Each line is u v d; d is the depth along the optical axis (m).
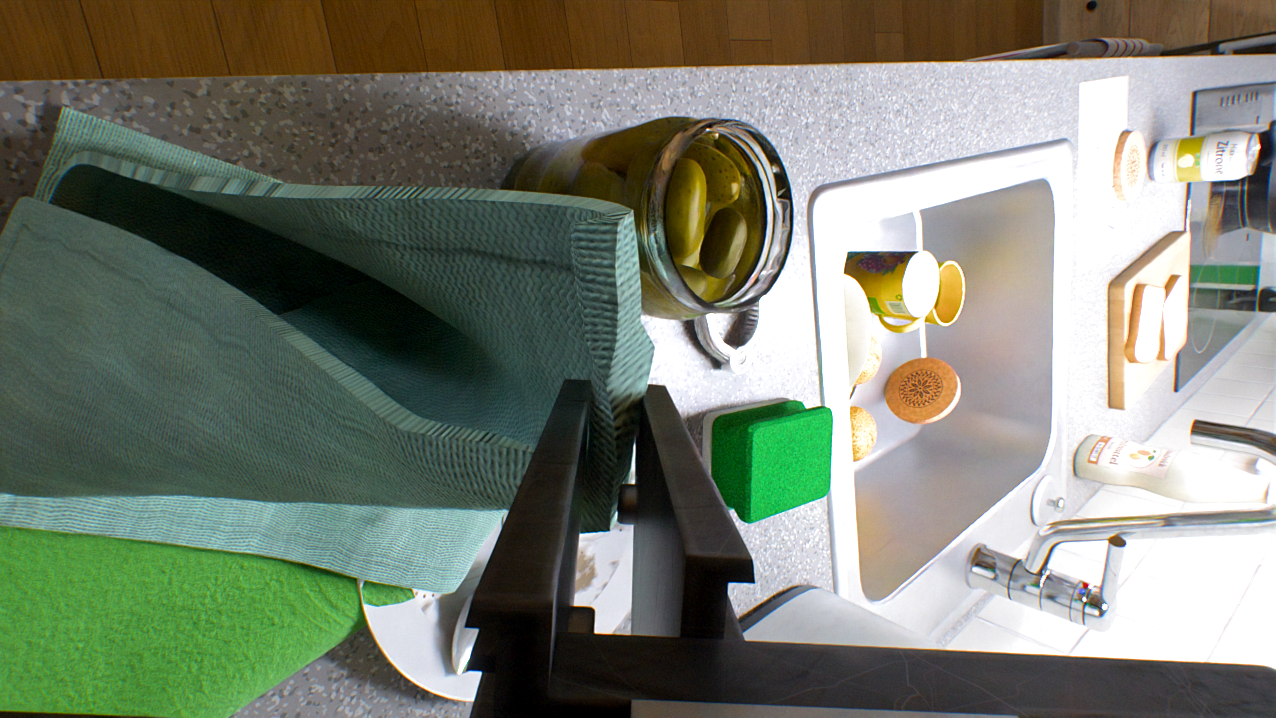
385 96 0.328
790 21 1.833
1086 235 0.901
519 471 0.115
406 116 0.335
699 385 0.482
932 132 0.637
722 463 0.475
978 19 2.447
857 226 0.576
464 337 0.223
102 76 0.961
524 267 0.121
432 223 0.125
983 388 0.956
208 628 0.295
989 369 0.943
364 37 1.170
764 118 0.494
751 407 0.508
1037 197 0.840
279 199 0.143
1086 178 0.880
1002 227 0.883
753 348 0.514
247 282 0.281
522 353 0.136
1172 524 0.618
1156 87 1.010
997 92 0.708
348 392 0.128
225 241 0.274
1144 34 2.508
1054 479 0.919
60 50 0.931
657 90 0.430
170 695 0.284
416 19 1.221
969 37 2.421
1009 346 0.915
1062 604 0.703
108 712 0.274
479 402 0.202
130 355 0.185
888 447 0.971
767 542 0.550
